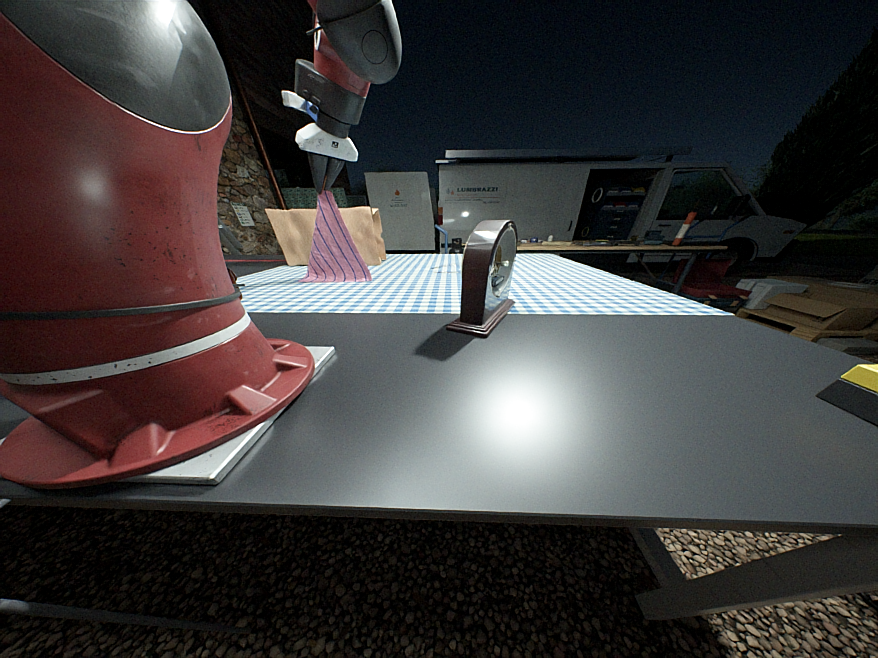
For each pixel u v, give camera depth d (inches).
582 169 121.67
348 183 215.28
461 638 21.99
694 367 11.38
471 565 26.48
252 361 8.66
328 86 15.40
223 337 7.68
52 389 5.79
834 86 221.19
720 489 6.24
